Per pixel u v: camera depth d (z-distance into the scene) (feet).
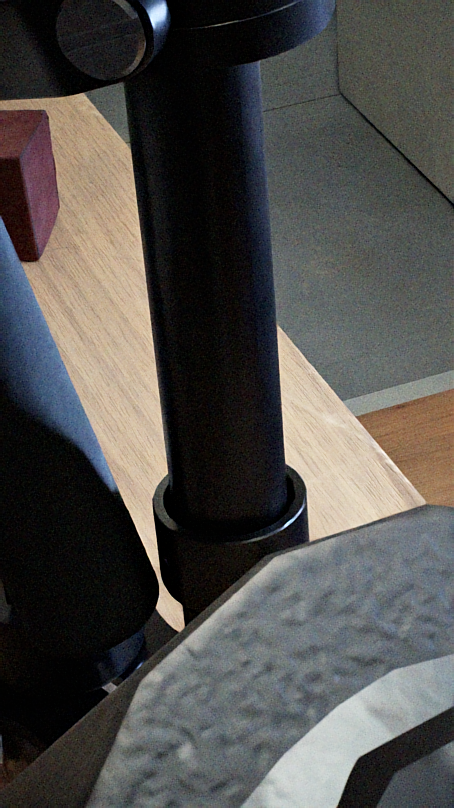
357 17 9.382
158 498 1.320
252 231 1.150
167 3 0.989
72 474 1.291
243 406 1.219
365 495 1.919
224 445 1.234
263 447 1.249
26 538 1.295
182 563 1.296
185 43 1.003
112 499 1.328
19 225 2.399
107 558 1.318
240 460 1.244
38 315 1.276
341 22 9.650
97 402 2.118
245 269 1.160
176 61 1.010
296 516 1.290
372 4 9.115
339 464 1.972
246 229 1.144
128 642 1.618
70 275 2.393
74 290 2.357
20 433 1.263
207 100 1.080
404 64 8.878
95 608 1.321
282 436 1.274
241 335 1.186
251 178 1.129
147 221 1.151
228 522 1.275
